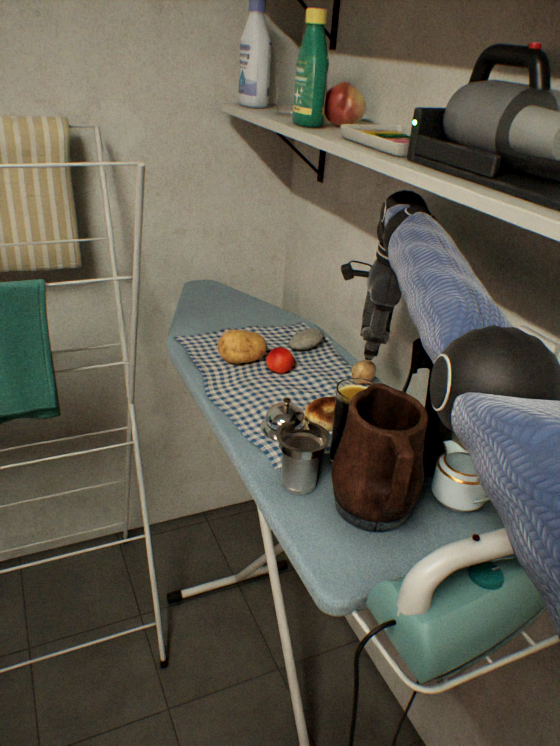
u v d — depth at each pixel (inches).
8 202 53.48
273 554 54.84
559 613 13.63
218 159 62.94
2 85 52.43
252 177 65.31
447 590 28.22
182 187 62.77
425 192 46.80
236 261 69.15
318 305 65.67
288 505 35.96
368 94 51.75
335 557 32.59
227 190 64.86
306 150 63.13
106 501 77.35
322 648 67.07
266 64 54.40
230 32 57.80
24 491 71.85
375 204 53.15
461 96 33.32
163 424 75.42
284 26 59.52
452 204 44.25
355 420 32.18
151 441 75.87
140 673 63.19
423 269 29.52
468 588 28.40
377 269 42.25
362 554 32.90
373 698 62.34
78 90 54.92
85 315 64.91
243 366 50.40
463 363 21.70
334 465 34.51
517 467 16.37
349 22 52.77
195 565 76.30
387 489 32.47
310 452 34.70
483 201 29.22
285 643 54.26
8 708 59.18
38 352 46.98
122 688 61.65
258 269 70.76
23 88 53.15
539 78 30.06
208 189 63.97
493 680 47.81
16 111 53.74
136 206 42.84
